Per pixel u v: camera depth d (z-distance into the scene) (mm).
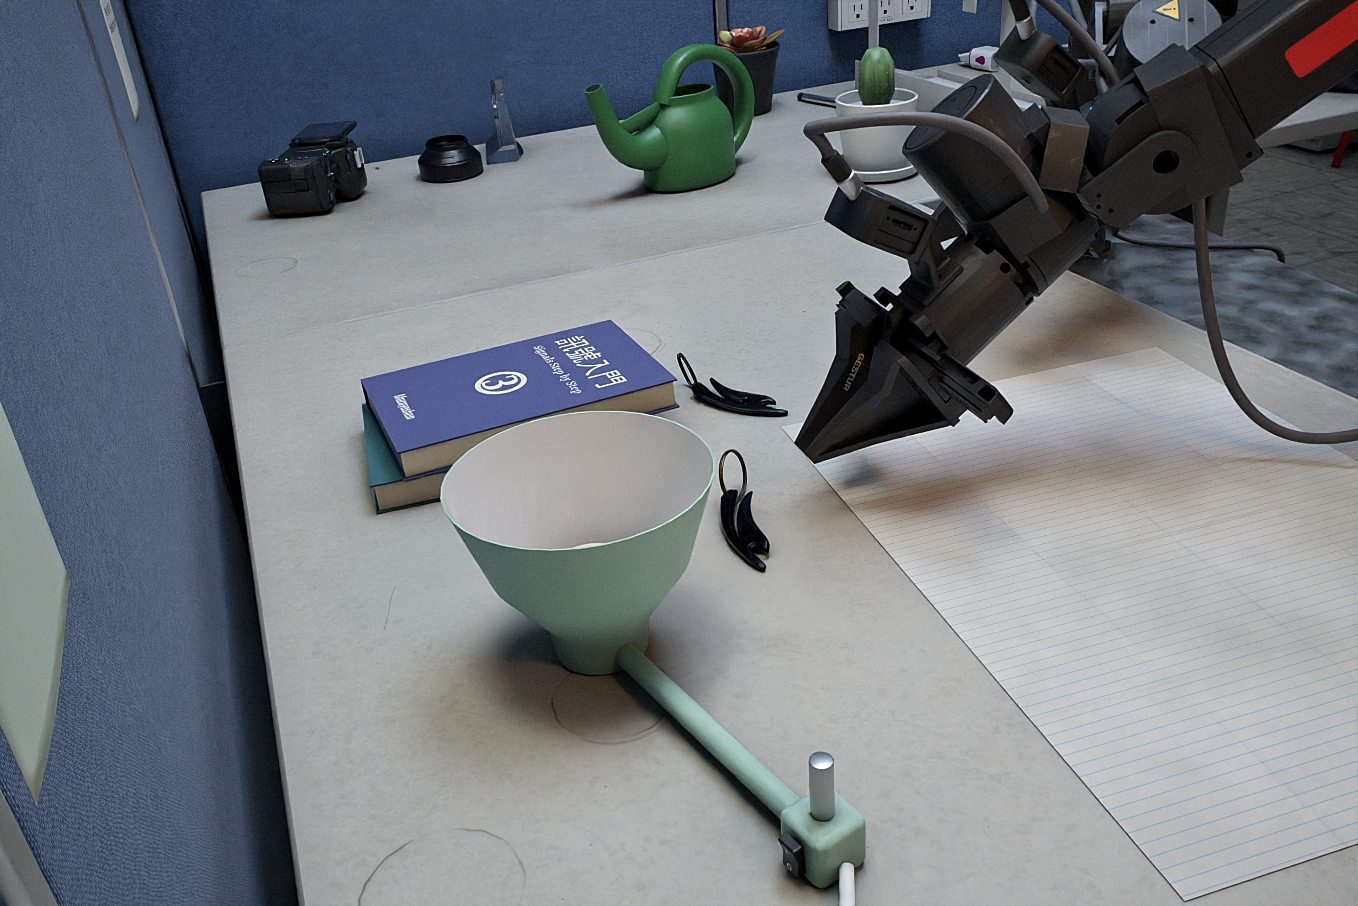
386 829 498
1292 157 3696
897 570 634
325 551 698
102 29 1000
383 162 1531
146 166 1086
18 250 402
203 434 935
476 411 754
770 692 555
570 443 604
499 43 1559
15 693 264
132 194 874
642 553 504
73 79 695
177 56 1422
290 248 1233
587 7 1583
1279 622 570
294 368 947
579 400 756
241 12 1428
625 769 518
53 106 580
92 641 357
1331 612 573
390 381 806
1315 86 580
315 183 1309
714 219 1205
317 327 1025
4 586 276
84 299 517
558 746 534
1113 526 654
